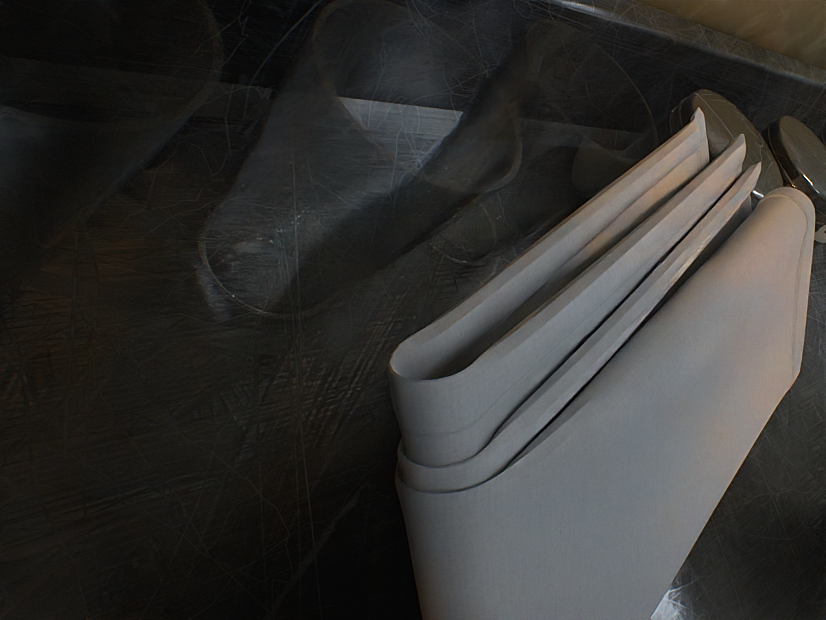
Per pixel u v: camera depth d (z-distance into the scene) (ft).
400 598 0.724
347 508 0.733
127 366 0.658
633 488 0.739
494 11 0.970
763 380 1.074
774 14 1.579
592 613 0.702
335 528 0.714
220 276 0.761
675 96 1.461
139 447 0.632
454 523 0.517
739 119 1.323
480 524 0.526
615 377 0.665
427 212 1.020
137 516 0.606
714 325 0.817
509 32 1.025
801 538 1.255
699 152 1.028
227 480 0.668
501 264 1.073
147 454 0.634
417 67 0.997
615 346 0.693
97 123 0.751
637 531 0.772
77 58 0.731
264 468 0.696
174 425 0.660
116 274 0.690
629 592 0.759
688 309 0.795
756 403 1.050
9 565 0.536
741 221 1.171
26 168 0.682
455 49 1.002
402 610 0.720
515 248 1.113
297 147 0.917
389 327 0.878
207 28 0.774
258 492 0.682
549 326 0.581
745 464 1.249
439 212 1.037
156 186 0.762
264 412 0.723
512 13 0.991
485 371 0.508
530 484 0.552
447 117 1.125
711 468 0.924
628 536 0.754
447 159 1.106
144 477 0.624
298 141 0.923
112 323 0.667
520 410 0.572
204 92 0.839
